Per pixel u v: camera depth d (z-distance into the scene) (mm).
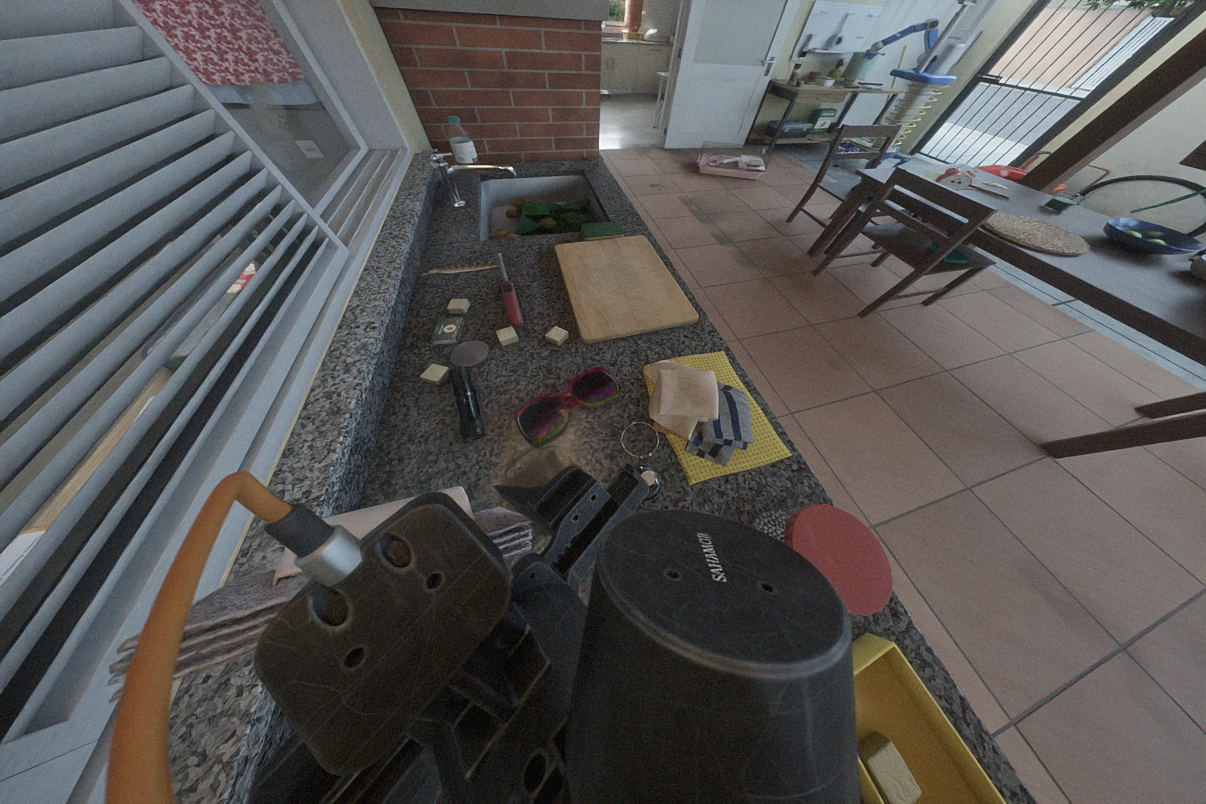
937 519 1077
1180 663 861
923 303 1899
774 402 1363
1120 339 1781
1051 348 1696
